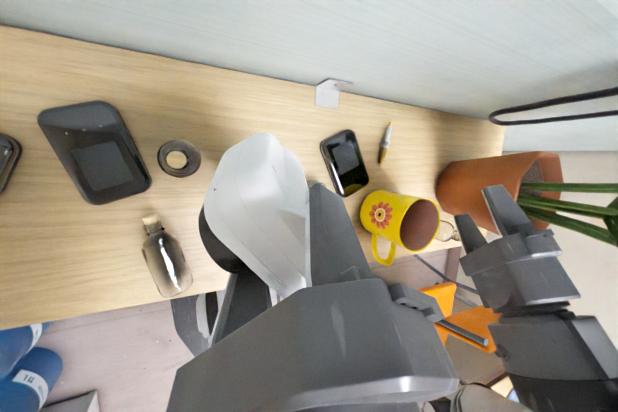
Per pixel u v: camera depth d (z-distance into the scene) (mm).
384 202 378
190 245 314
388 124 419
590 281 1220
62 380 959
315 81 334
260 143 127
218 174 115
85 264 269
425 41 209
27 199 240
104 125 244
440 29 189
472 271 290
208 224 107
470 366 1787
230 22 195
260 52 249
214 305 553
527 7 158
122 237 280
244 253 110
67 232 258
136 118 266
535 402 203
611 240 315
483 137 543
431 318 69
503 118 521
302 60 264
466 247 317
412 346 55
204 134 298
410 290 66
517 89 324
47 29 222
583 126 567
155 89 269
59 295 264
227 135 310
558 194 423
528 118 508
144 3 175
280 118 335
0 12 197
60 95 237
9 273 243
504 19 172
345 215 114
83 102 236
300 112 346
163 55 269
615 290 1146
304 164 364
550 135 743
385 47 224
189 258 316
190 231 311
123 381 1057
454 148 507
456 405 363
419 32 195
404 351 51
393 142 432
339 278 79
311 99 350
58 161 245
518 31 187
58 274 260
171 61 270
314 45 227
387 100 418
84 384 994
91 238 267
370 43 218
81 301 274
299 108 345
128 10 185
